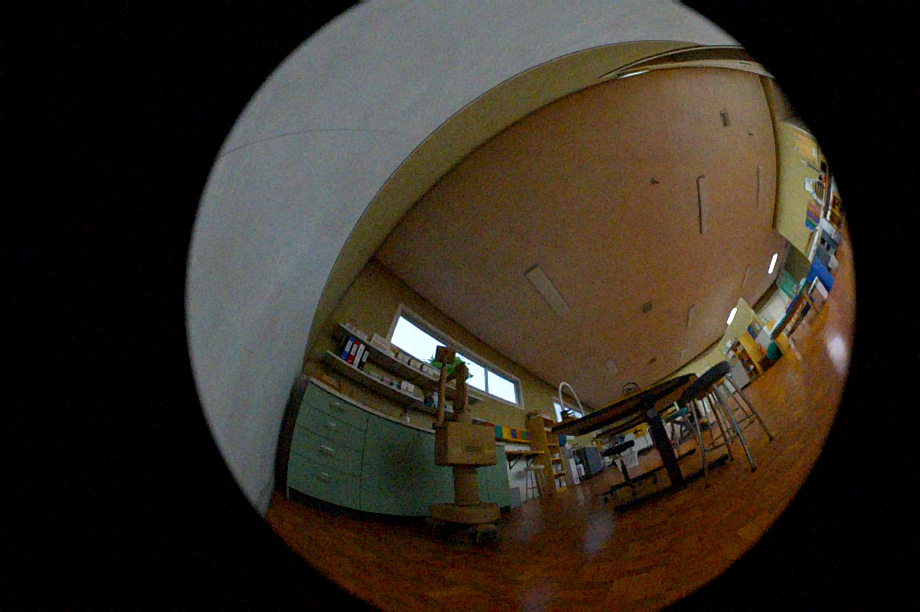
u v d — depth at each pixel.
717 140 1.579
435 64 0.109
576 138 1.860
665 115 1.521
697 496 0.374
